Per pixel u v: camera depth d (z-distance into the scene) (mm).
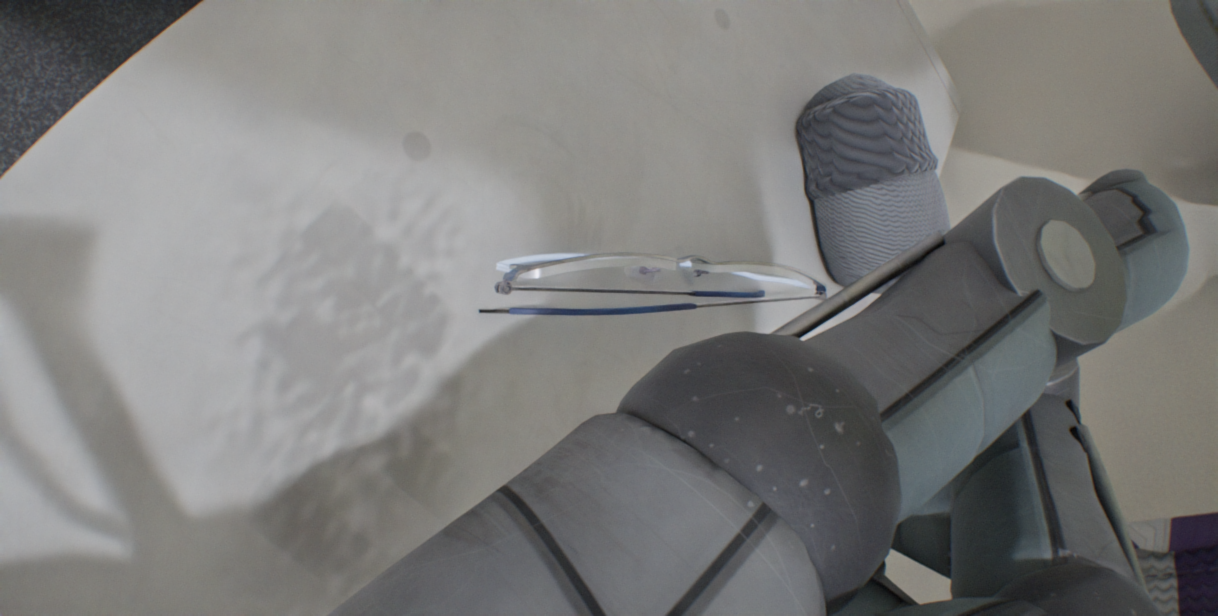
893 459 57
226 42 174
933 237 79
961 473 82
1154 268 76
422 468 199
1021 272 68
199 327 166
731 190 289
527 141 231
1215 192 273
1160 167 309
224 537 165
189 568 158
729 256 284
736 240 288
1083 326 67
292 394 179
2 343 136
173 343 162
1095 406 256
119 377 153
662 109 270
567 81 243
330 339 186
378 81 201
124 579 148
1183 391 230
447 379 207
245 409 171
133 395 155
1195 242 266
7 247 138
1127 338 265
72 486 143
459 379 209
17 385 138
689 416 55
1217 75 198
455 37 218
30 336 141
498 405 216
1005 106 439
